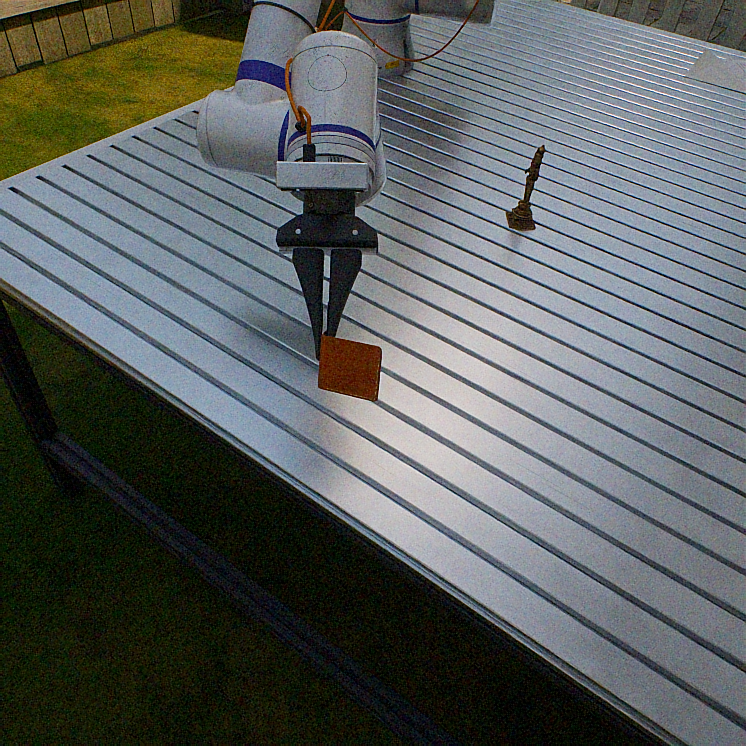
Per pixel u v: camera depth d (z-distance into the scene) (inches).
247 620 54.23
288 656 52.43
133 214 43.10
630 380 35.25
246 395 32.69
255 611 45.88
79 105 116.91
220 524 60.28
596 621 25.67
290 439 30.94
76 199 44.50
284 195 45.98
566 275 41.94
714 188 50.72
